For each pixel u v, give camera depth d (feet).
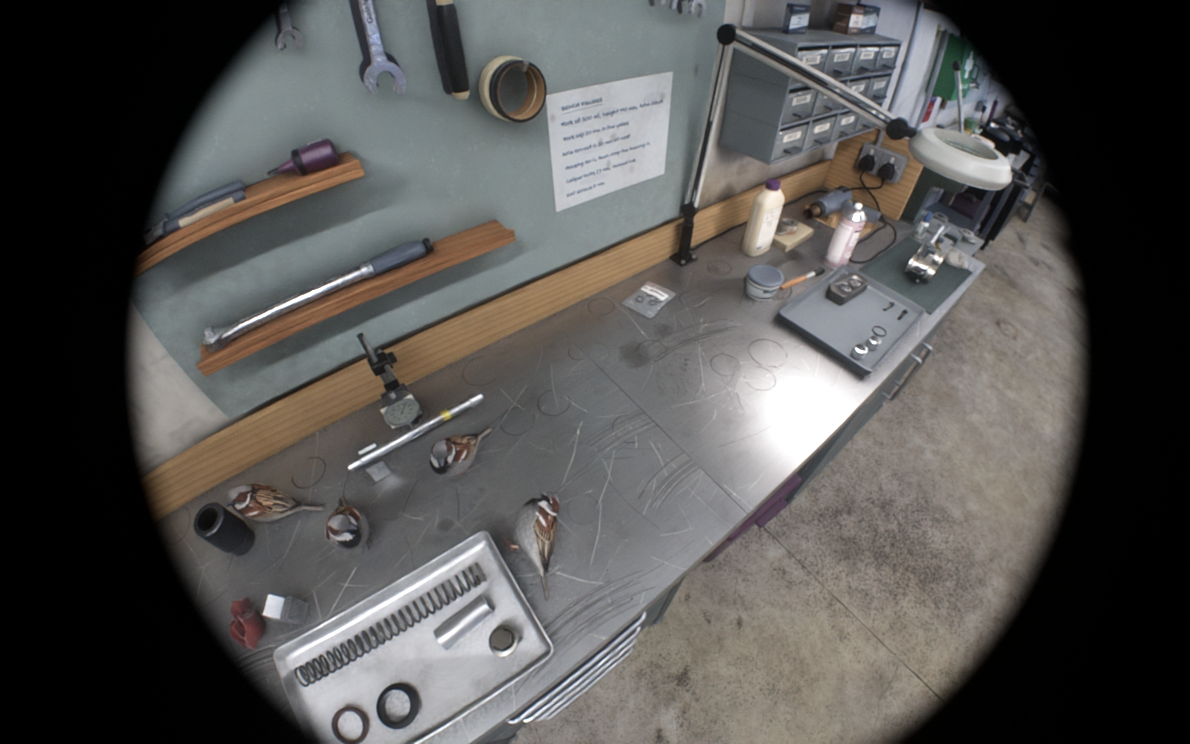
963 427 6.027
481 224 2.473
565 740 3.642
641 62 2.457
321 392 2.456
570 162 2.599
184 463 2.075
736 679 3.994
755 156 3.289
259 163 1.587
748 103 3.097
